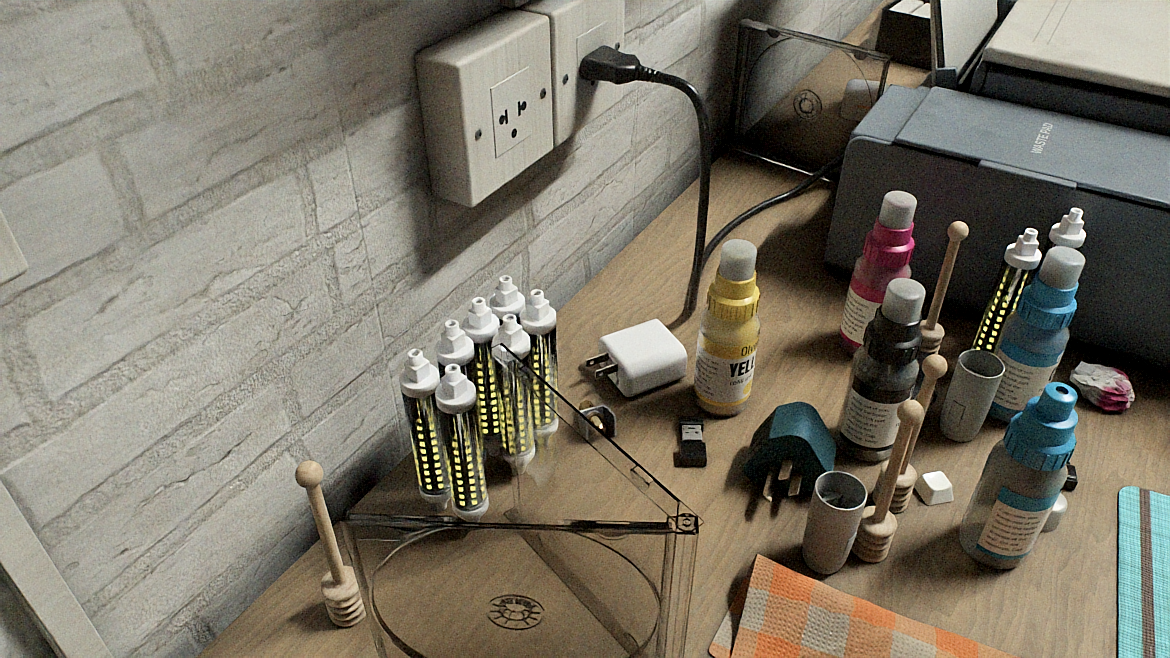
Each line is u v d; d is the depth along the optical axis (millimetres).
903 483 488
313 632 444
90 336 339
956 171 588
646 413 569
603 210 694
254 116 372
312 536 505
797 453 497
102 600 387
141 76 322
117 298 344
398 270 493
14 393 320
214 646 438
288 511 479
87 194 319
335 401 483
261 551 470
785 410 511
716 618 450
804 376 597
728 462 535
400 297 503
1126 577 467
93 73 306
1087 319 595
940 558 479
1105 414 567
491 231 563
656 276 690
